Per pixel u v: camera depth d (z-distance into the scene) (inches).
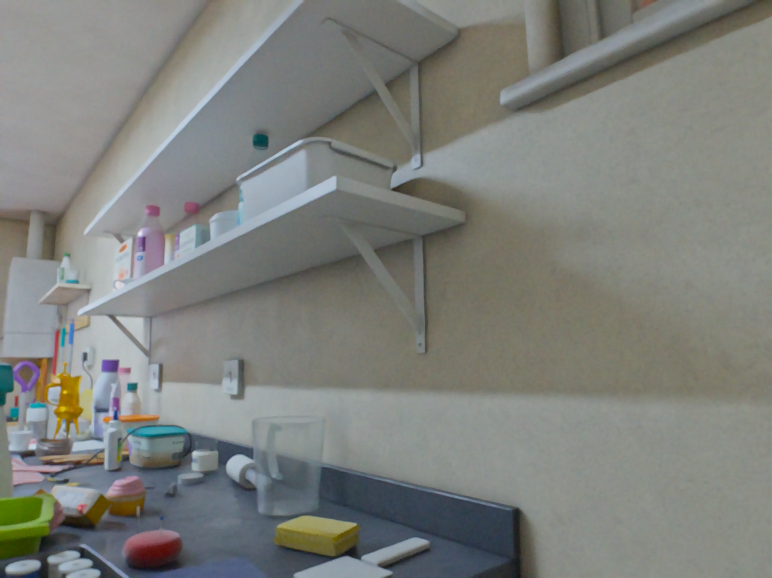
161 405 68.59
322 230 30.51
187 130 42.72
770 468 17.49
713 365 19.18
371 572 22.75
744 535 17.88
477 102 29.57
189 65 72.29
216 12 65.64
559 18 29.94
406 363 32.30
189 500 36.50
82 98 92.55
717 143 19.69
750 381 18.20
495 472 26.43
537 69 27.49
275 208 28.09
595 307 23.05
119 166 101.89
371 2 28.04
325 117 41.00
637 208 21.94
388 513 31.45
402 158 34.31
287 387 43.31
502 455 26.19
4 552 20.10
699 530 19.01
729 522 18.28
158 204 61.48
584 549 22.40
